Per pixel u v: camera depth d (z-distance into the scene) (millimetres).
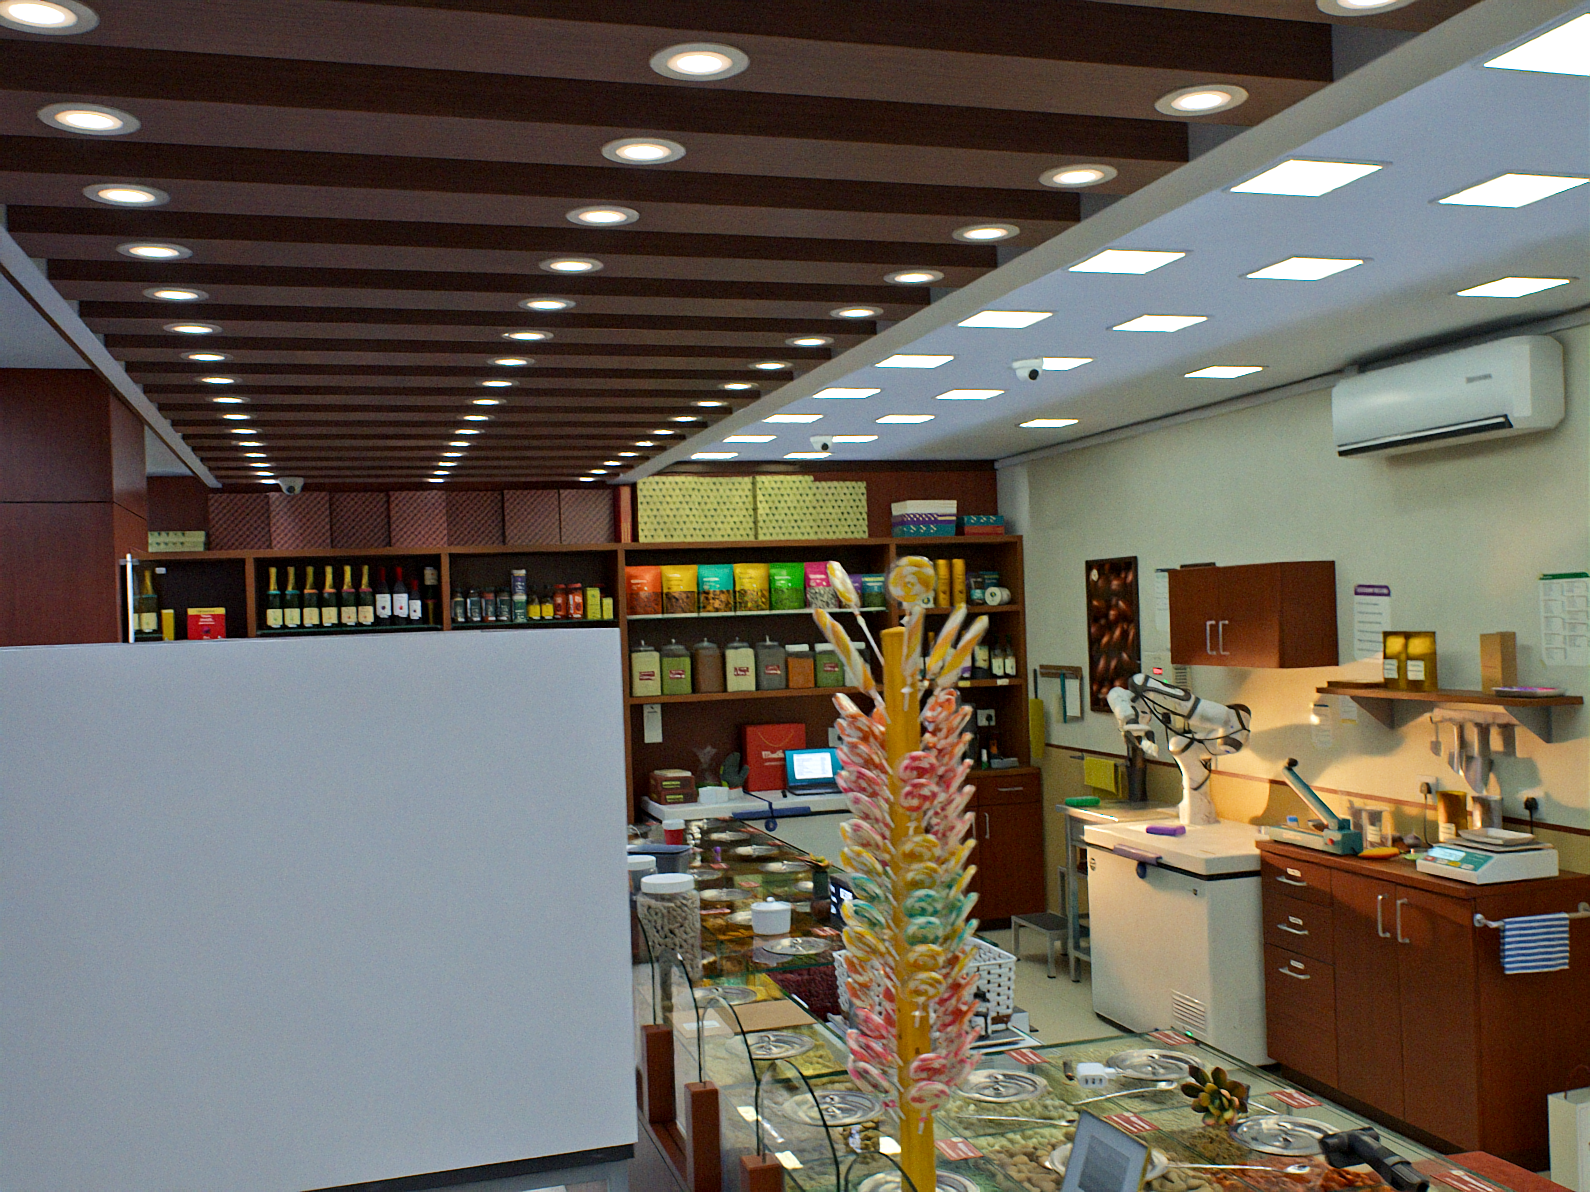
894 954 2024
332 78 2151
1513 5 1916
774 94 2343
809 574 8265
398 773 2469
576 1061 2554
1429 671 5197
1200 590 6315
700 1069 2889
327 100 2148
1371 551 5672
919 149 2429
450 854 2493
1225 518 6598
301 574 7718
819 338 4046
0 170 2377
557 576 8099
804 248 3173
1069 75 2114
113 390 4496
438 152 2359
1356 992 5098
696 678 8047
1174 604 6516
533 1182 2544
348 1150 2436
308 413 5139
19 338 3991
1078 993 6943
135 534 4941
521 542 7934
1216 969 5613
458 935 2495
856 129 2382
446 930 2489
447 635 2496
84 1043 2316
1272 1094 2716
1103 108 2260
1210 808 6451
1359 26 1970
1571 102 2693
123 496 4694
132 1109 2336
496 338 3909
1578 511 4719
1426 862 4800
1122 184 2674
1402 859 5100
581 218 2763
